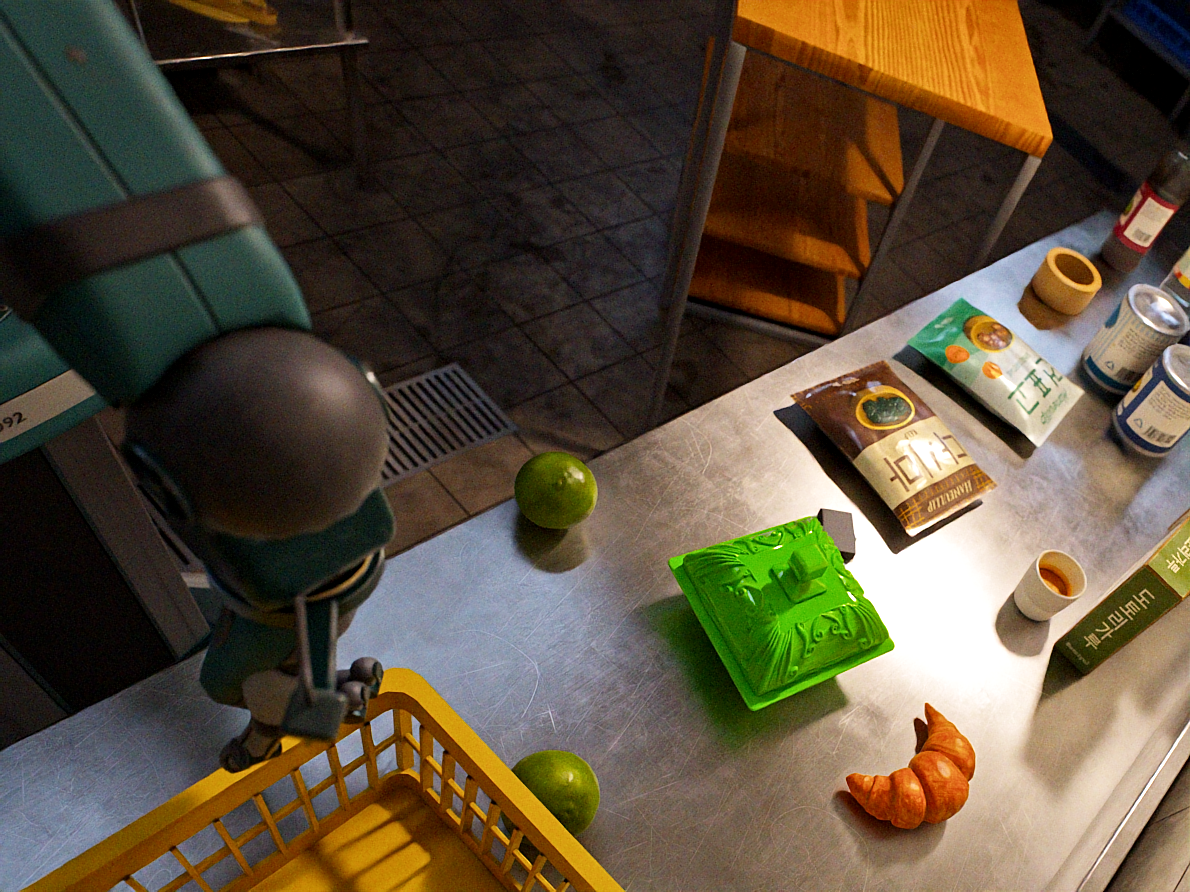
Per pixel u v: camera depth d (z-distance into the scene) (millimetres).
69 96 237
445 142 2226
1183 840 731
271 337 283
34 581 856
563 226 2227
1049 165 3446
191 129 261
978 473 1006
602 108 2548
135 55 249
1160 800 792
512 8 2640
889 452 951
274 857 563
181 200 256
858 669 839
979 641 914
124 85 246
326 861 589
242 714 620
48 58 234
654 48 2819
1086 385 1237
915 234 2824
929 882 751
